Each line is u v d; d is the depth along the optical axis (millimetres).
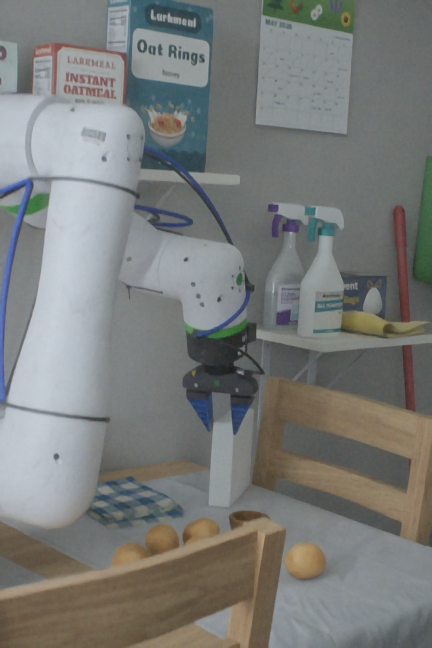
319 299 2064
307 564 1495
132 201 1283
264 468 2010
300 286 2082
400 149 2490
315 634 1331
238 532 1112
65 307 1241
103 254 1253
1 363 1268
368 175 2427
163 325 2081
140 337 2046
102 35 1894
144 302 2041
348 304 2259
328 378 2431
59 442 1222
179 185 2059
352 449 2524
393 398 2603
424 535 1744
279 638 1317
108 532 1672
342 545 1676
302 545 1509
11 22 1770
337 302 2097
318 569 1503
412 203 2548
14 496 1229
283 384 1994
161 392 2101
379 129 2430
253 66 2145
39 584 940
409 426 1767
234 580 1103
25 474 1220
